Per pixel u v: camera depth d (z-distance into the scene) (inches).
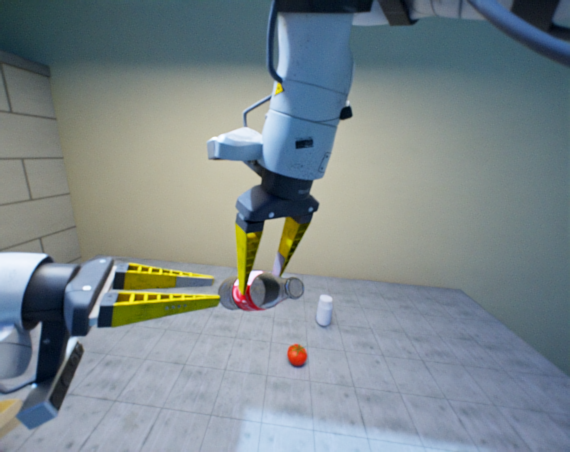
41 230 47.63
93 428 19.73
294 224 11.92
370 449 19.37
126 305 9.16
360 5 6.28
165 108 45.13
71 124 48.49
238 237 10.67
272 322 33.26
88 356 26.35
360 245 47.26
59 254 51.73
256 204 9.38
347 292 41.69
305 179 8.87
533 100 37.28
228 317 33.76
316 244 48.42
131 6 41.23
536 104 37.37
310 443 19.55
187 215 50.51
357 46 38.44
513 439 20.66
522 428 21.57
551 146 38.59
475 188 41.74
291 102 7.82
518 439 20.68
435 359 28.58
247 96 42.64
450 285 47.01
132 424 20.17
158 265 47.39
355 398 23.41
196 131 45.52
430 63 37.76
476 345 31.16
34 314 8.60
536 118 37.85
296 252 49.48
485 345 31.25
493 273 45.27
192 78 43.06
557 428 21.74
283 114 8.13
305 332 31.74
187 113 44.84
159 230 52.39
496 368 27.80
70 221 53.59
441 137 40.33
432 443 20.03
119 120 46.94
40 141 46.01
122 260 48.60
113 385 23.34
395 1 6.56
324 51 6.91
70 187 52.45
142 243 53.87
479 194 41.91
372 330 32.81
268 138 8.70
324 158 8.81
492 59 36.58
